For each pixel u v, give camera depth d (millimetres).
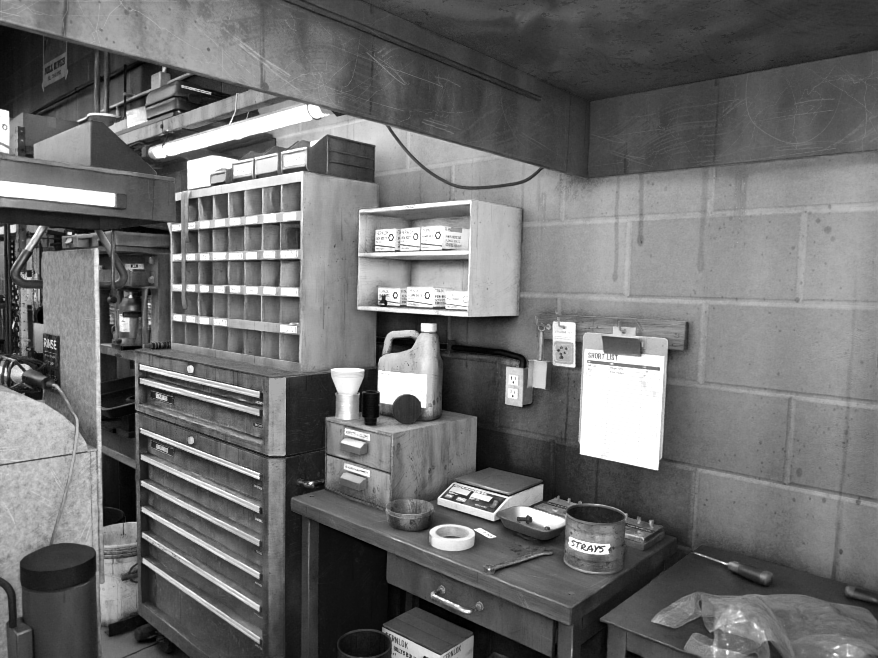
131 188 1621
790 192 1429
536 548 1523
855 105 678
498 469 2003
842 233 1365
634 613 1221
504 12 606
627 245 1696
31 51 4805
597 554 1385
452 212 1945
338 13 569
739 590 1323
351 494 1837
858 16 586
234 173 2256
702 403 1578
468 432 1946
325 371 2058
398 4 595
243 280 2312
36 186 1443
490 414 2016
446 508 1786
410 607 2190
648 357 1604
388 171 2282
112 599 2789
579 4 584
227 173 2269
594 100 881
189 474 2313
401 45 614
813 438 1416
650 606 1249
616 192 1708
